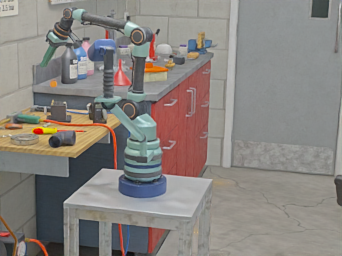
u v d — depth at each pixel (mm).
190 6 4865
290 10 4713
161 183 2321
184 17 4894
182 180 2504
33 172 2621
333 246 3650
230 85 4913
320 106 4815
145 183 2313
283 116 4892
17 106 3070
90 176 3253
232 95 4930
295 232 3832
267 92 4879
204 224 2542
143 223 2186
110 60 1807
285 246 3632
